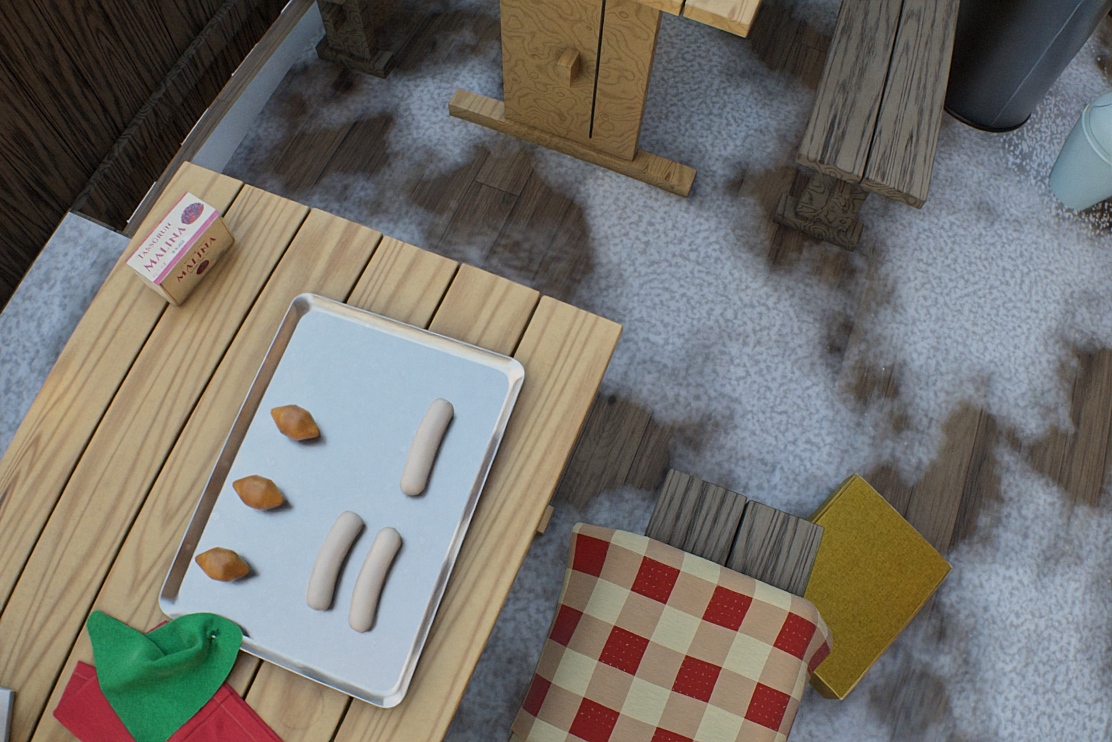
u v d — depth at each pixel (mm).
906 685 1630
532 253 1977
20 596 946
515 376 1058
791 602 1221
